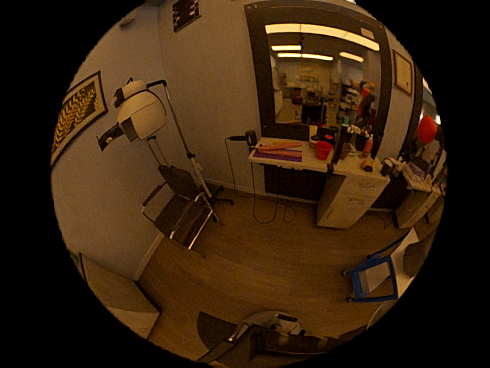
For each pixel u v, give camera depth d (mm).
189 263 992
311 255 940
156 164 1147
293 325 379
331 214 911
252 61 670
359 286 384
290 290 709
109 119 511
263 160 804
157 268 877
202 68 796
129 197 832
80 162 282
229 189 1802
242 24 447
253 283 822
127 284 416
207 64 761
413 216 395
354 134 616
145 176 1021
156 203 1176
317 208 1248
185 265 968
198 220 993
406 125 354
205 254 1086
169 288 708
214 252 1105
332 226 1023
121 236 667
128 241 738
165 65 812
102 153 514
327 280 680
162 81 616
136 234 863
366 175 551
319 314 408
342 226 967
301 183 1240
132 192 869
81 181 297
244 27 466
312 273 790
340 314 302
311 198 1327
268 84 743
